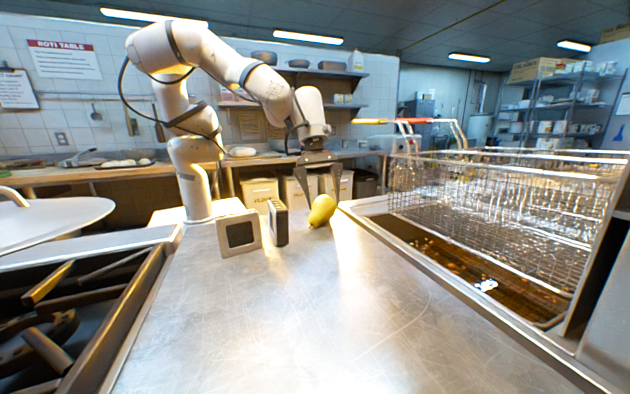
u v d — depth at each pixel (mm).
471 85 6466
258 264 391
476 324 262
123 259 415
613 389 198
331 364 222
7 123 1800
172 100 654
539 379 204
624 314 190
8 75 1720
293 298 310
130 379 213
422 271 389
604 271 235
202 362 227
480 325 260
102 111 1993
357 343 242
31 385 302
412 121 704
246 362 226
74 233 1880
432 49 4611
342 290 323
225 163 1796
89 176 1501
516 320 271
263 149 2582
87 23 1814
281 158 1958
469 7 3010
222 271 374
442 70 5944
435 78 5929
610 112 3323
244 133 2475
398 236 660
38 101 1831
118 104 2021
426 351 232
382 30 3651
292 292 321
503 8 3061
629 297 187
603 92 3396
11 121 1805
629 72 3155
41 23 1726
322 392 198
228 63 515
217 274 366
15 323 325
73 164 1662
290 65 2301
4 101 1748
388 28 3583
